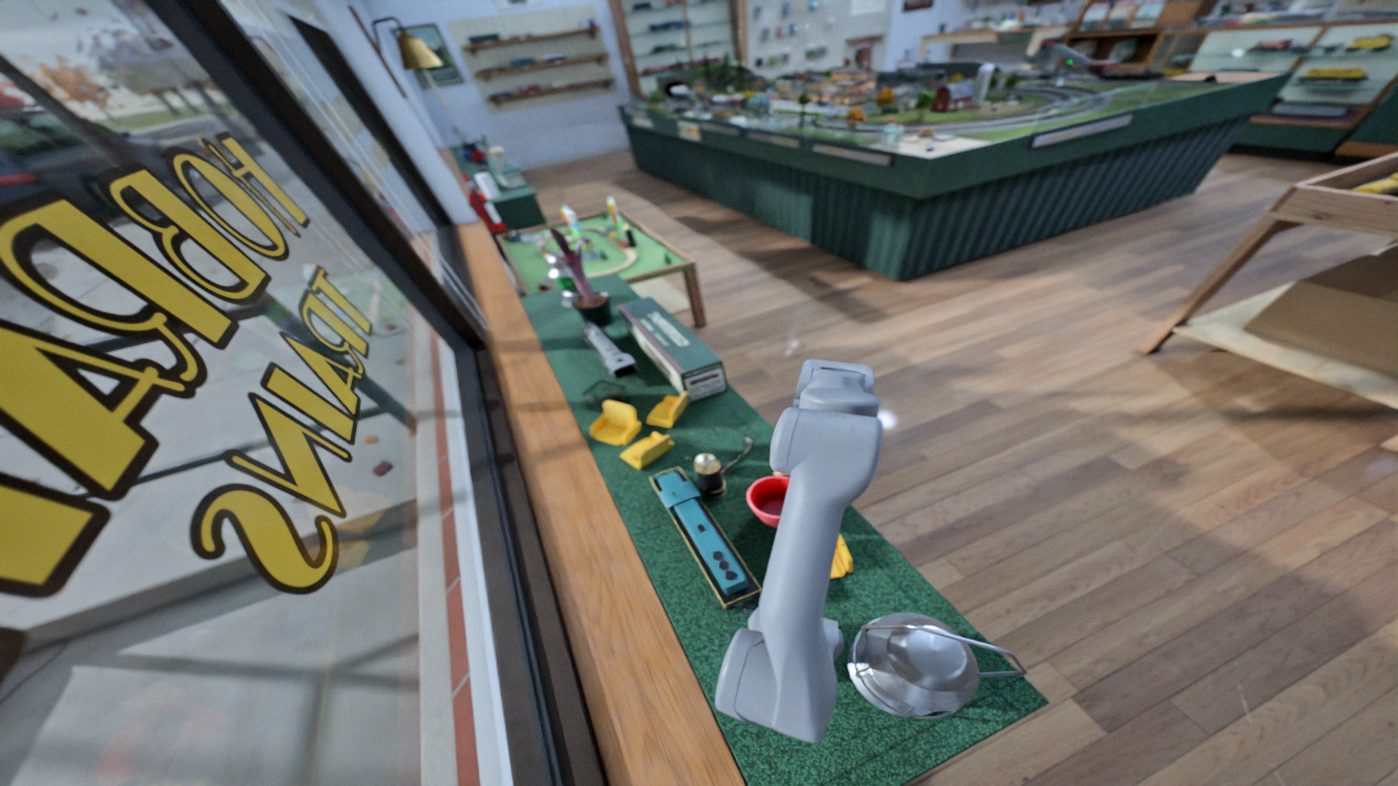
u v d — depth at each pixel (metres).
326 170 1.035
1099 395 1.721
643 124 4.559
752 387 2.002
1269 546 1.219
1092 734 0.962
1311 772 0.881
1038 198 2.439
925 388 1.865
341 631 1.338
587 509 0.953
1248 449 1.460
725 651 0.706
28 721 1.241
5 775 1.144
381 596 1.412
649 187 4.825
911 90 2.751
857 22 6.387
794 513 0.305
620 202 4.512
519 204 3.151
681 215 3.973
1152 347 1.831
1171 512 1.325
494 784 0.629
